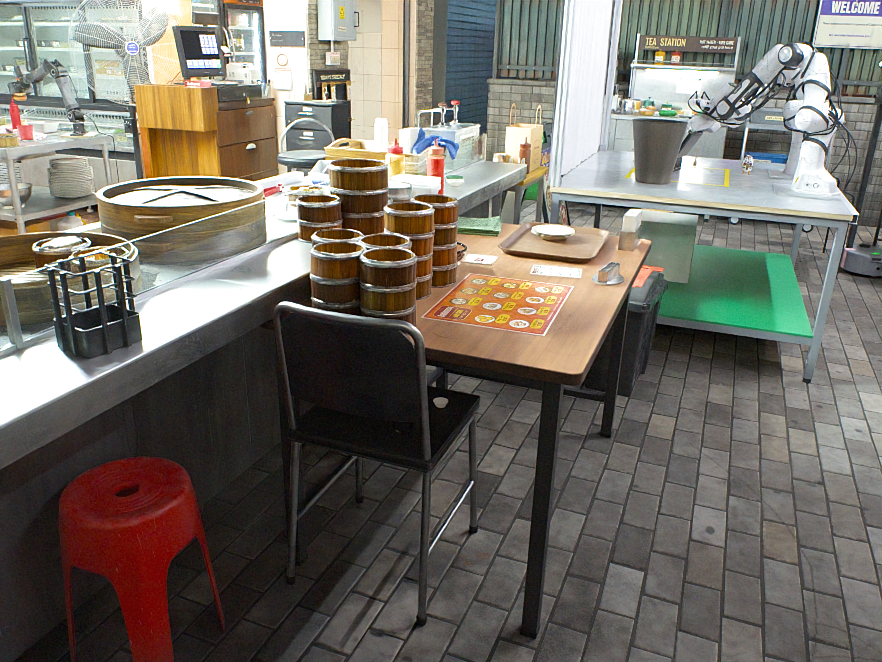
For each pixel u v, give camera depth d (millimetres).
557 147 3385
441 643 1825
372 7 7059
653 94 6771
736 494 2477
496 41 7259
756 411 3061
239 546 2154
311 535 2215
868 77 6252
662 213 4110
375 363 1636
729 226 6355
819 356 3643
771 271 4221
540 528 1726
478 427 2874
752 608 1967
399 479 2519
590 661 1782
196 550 2133
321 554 2134
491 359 1570
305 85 5333
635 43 6847
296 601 1950
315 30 5336
